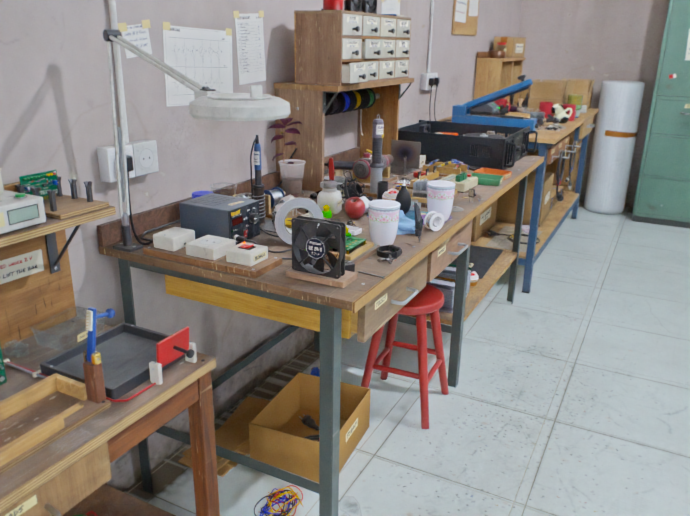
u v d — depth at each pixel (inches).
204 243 59.92
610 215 200.06
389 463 80.24
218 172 80.42
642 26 193.78
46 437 42.62
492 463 80.59
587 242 172.10
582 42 202.81
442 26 144.66
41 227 49.18
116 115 64.13
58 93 57.68
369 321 59.42
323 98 84.54
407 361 106.04
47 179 55.62
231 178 83.06
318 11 82.02
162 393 49.41
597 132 197.29
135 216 67.36
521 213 124.97
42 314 58.96
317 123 86.05
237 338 90.62
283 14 87.44
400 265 60.40
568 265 153.80
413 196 83.32
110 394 48.05
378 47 90.67
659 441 85.68
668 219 188.24
